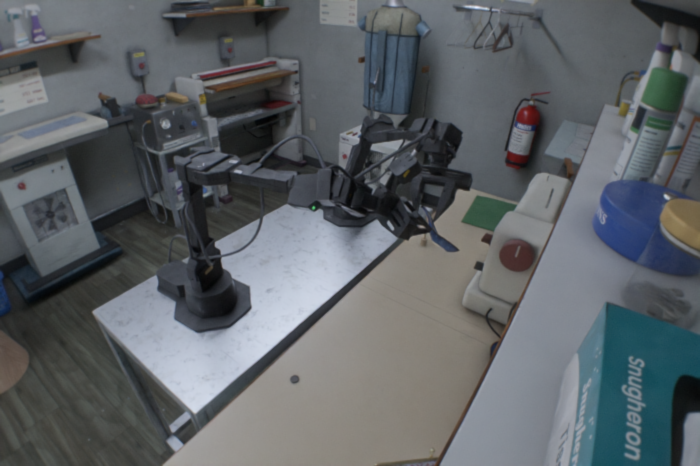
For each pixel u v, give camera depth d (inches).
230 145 138.30
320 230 53.94
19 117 80.84
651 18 34.04
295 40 127.13
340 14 113.01
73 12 81.53
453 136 33.72
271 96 140.58
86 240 93.22
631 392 7.61
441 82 105.74
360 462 26.04
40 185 79.44
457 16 94.73
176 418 62.84
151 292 42.45
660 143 20.38
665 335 8.95
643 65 76.11
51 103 85.79
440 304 39.40
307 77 131.64
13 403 61.95
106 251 91.51
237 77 116.86
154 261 98.11
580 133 81.36
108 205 108.33
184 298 41.35
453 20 95.79
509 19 88.08
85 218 91.08
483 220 53.30
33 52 77.93
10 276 88.17
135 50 96.70
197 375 33.74
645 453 6.46
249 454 26.22
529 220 33.16
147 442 58.91
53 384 66.26
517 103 96.62
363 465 25.87
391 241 52.13
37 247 83.33
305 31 123.17
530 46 88.34
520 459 9.70
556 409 10.82
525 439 10.17
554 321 13.96
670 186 22.62
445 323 37.22
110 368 70.32
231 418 28.46
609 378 7.93
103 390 66.23
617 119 38.44
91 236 94.01
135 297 41.67
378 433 27.87
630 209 17.14
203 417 31.74
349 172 52.76
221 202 124.37
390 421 28.69
